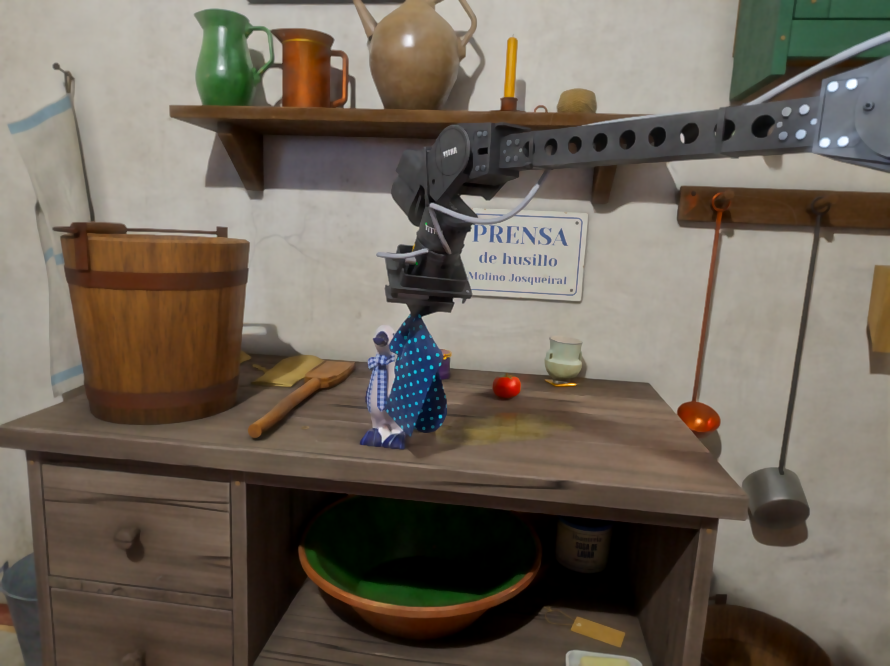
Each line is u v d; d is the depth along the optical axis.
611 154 0.512
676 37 1.249
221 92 1.229
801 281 1.296
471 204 1.362
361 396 1.154
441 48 1.151
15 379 1.595
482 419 1.044
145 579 0.947
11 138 1.484
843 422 1.333
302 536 1.111
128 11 1.393
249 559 0.928
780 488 1.270
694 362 1.354
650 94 1.274
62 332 1.476
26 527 1.667
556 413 1.101
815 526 1.379
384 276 1.417
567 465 0.854
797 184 1.266
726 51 1.242
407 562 1.261
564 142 0.547
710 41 1.242
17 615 1.355
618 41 1.265
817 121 0.381
